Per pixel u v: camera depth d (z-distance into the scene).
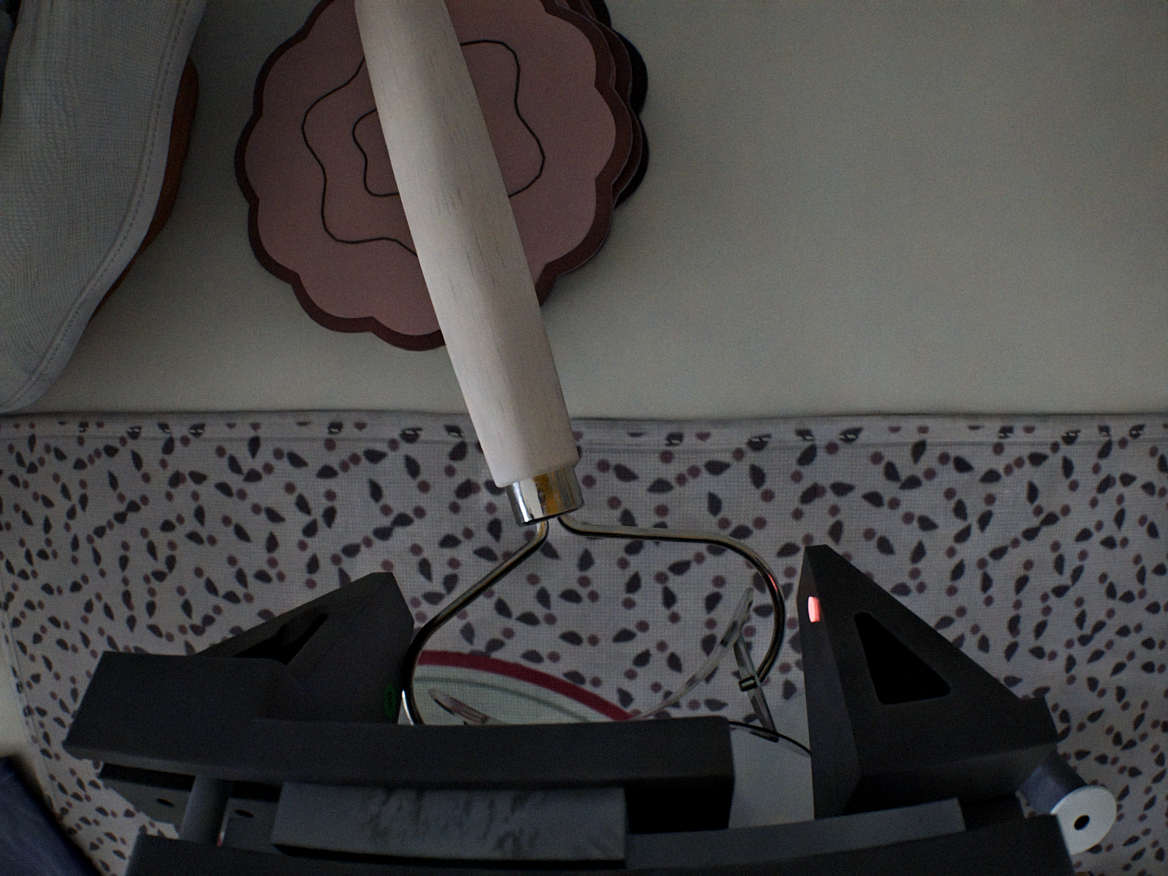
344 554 0.223
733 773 0.072
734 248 0.202
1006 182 0.192
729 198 0.200
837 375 0.204
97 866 0.257
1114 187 0.188
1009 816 0.098
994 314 0.198
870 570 0.211
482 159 0.133
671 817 0.080
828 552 0.125
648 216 0.203
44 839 0.250
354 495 0.220
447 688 0.227
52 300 0.147
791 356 0.205
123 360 0.222
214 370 0.220
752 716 0.220
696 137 0.198
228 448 0.221
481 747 0.077
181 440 0.222
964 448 0.203
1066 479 0.201
